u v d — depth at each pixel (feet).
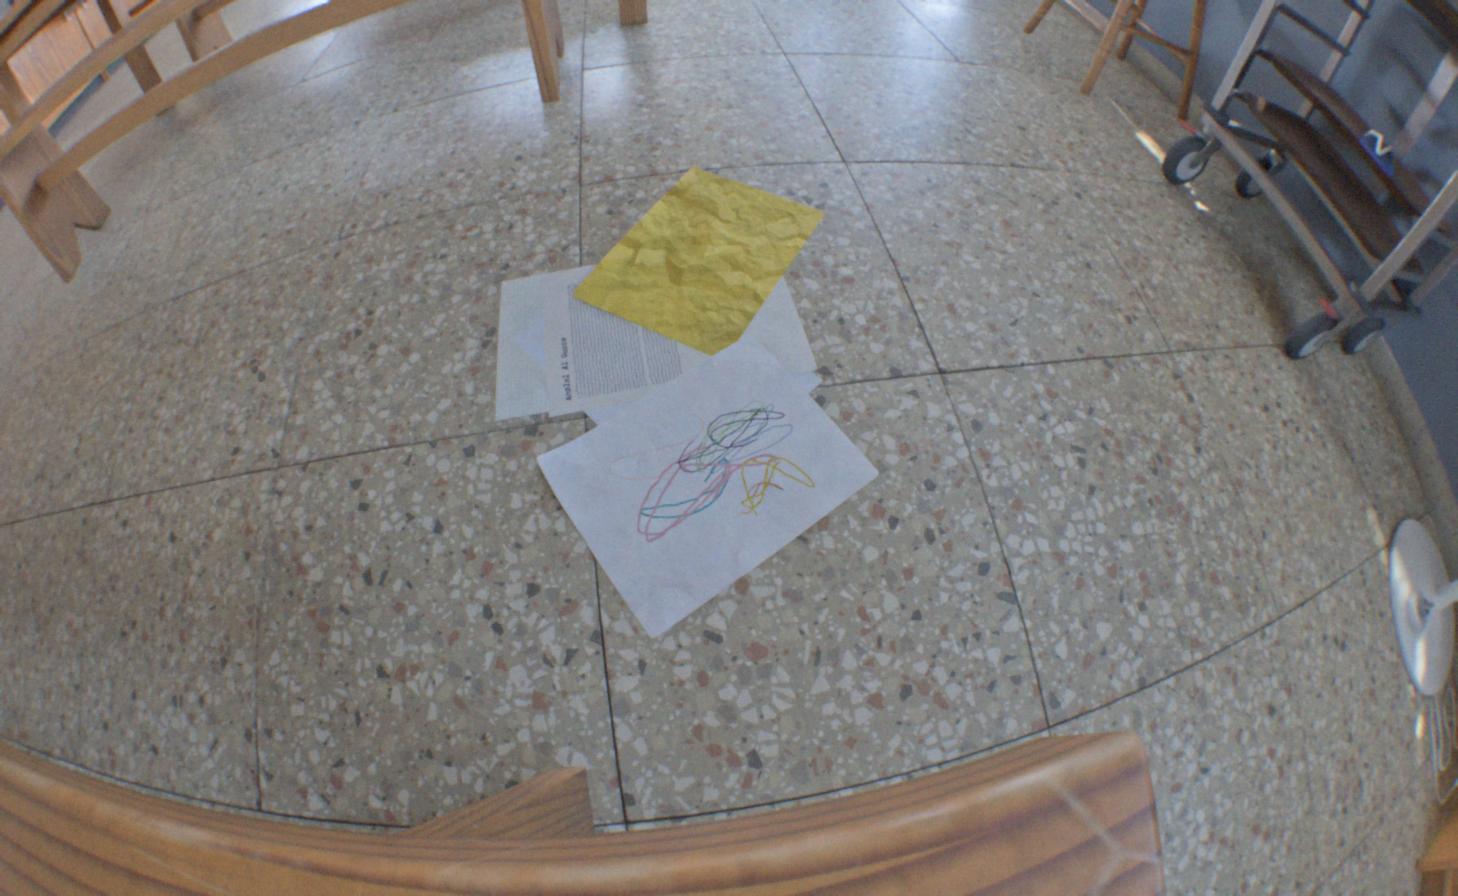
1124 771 0.216
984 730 1.535
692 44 3.297
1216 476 1.909
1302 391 2.135
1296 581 1.683
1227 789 1.351
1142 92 3.514
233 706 1.490
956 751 1.511
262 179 2.842
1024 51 3.573
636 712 1.576
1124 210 2.651
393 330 2.192
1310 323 1.944
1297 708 1.442
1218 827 1.291
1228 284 2.449
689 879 0.205
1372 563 1.683
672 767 1.507
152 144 3.526
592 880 0.204
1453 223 1.258
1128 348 2.187
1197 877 1.218
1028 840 0.205
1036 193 2.645
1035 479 1.908
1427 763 1.133
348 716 1.521
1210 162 3.093
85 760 1.262
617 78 3.077
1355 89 1.675
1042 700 1.574
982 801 0.218
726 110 2.880
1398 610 1.509
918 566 1.771
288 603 1.674
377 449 1.948
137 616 1.593
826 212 2.484
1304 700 1.452
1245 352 2.225
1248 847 1.228
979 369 2.120
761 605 1.720
